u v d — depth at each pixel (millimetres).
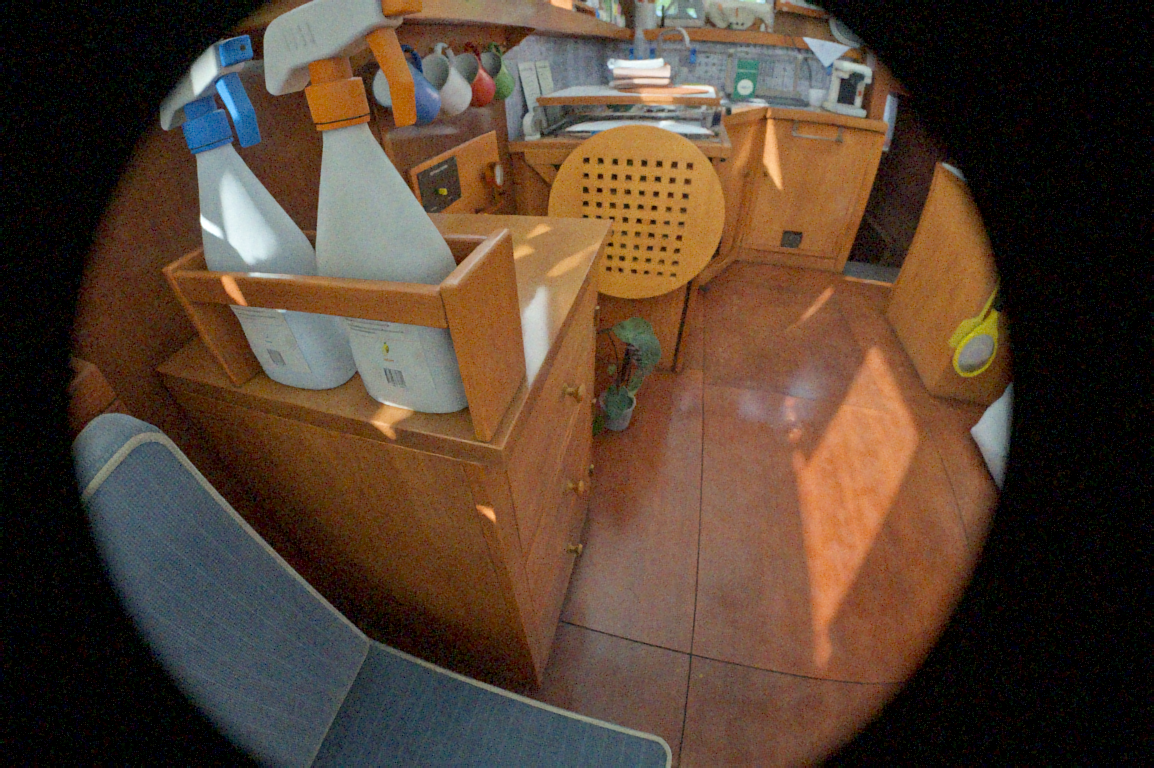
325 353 328
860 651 796
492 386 279
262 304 268
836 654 802
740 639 858
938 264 1376
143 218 357
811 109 1726
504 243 261
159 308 396
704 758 692
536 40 1254
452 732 434
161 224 379
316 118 198
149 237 369
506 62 1083
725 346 1673
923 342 1455
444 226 644
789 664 804
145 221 360
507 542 408
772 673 796
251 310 302
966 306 1187
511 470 384
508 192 1164
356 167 213
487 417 279
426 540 443
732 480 1183
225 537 288
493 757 413
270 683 334
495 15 668
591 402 851
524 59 1194
